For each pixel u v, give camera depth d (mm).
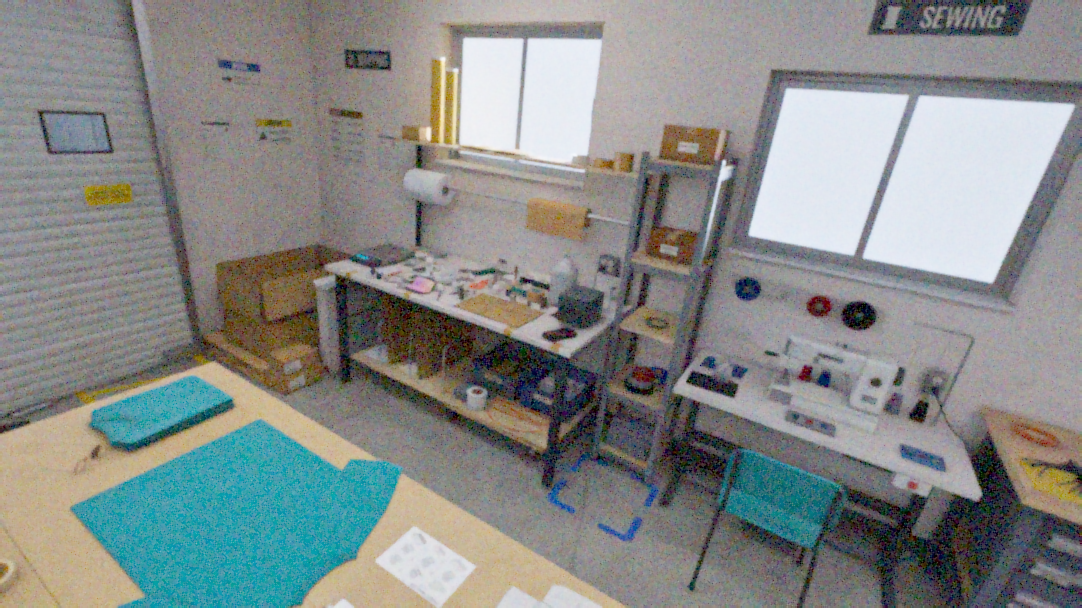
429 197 3368
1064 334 2042
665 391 2634
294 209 4192
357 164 4015
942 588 2372
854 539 2613
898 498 2542
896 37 2072
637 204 2441
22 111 2658
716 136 2229
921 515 2506
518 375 3299
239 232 3851
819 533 1886
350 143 3992
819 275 2461
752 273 2627
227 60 3455
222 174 3631
